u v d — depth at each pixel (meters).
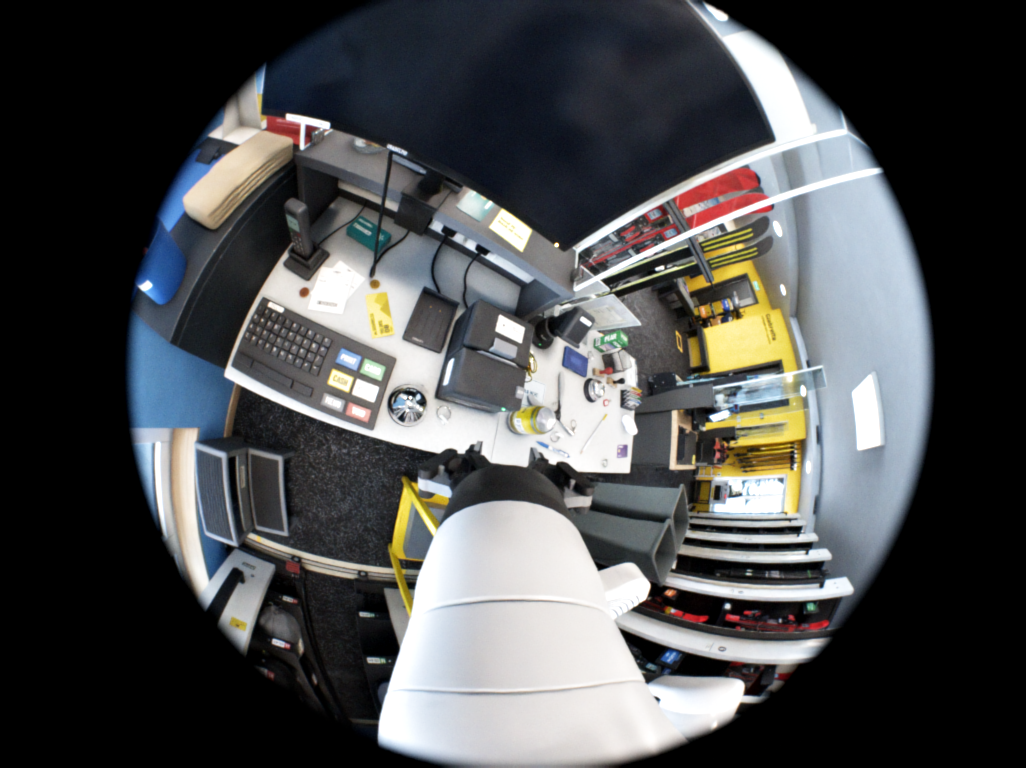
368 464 0.955
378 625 0.512
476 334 0.413
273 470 0.521
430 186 0.278
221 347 0.166
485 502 0.089
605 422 0.812
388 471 1.011
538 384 0.649
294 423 0.749
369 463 0.959
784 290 2.367
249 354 0.221
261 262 0.217
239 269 0.162
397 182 0.263
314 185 0.240
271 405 0.678
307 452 0.765
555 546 0.064
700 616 0.747
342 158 0.199
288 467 0.677
